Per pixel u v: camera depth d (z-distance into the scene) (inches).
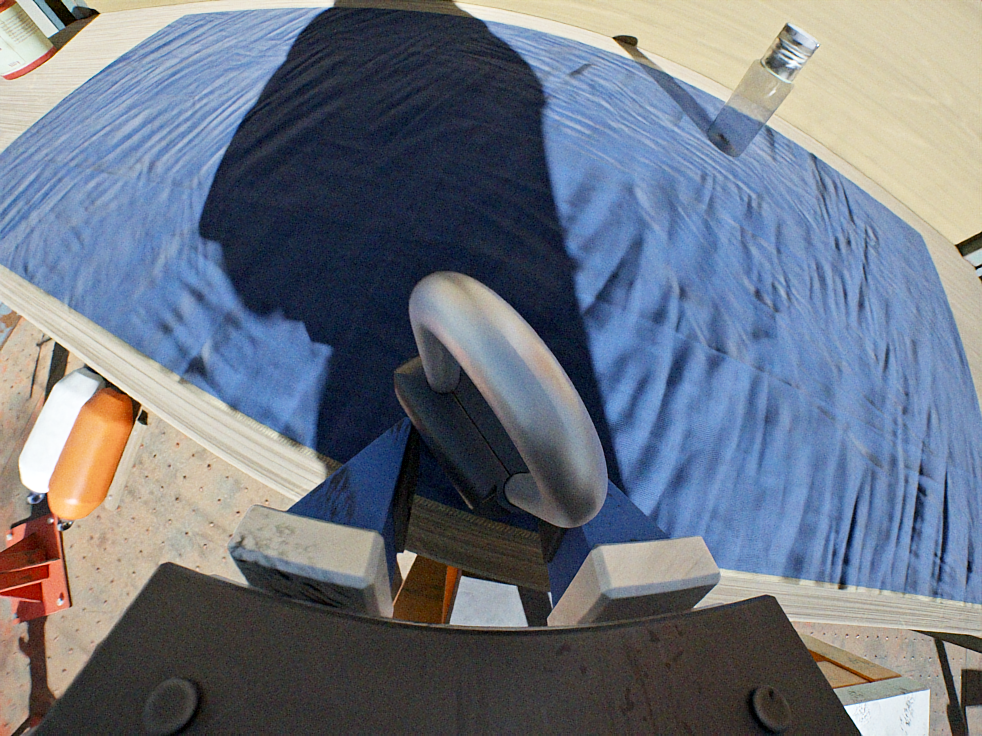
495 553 4.49
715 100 9.57
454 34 9.26
